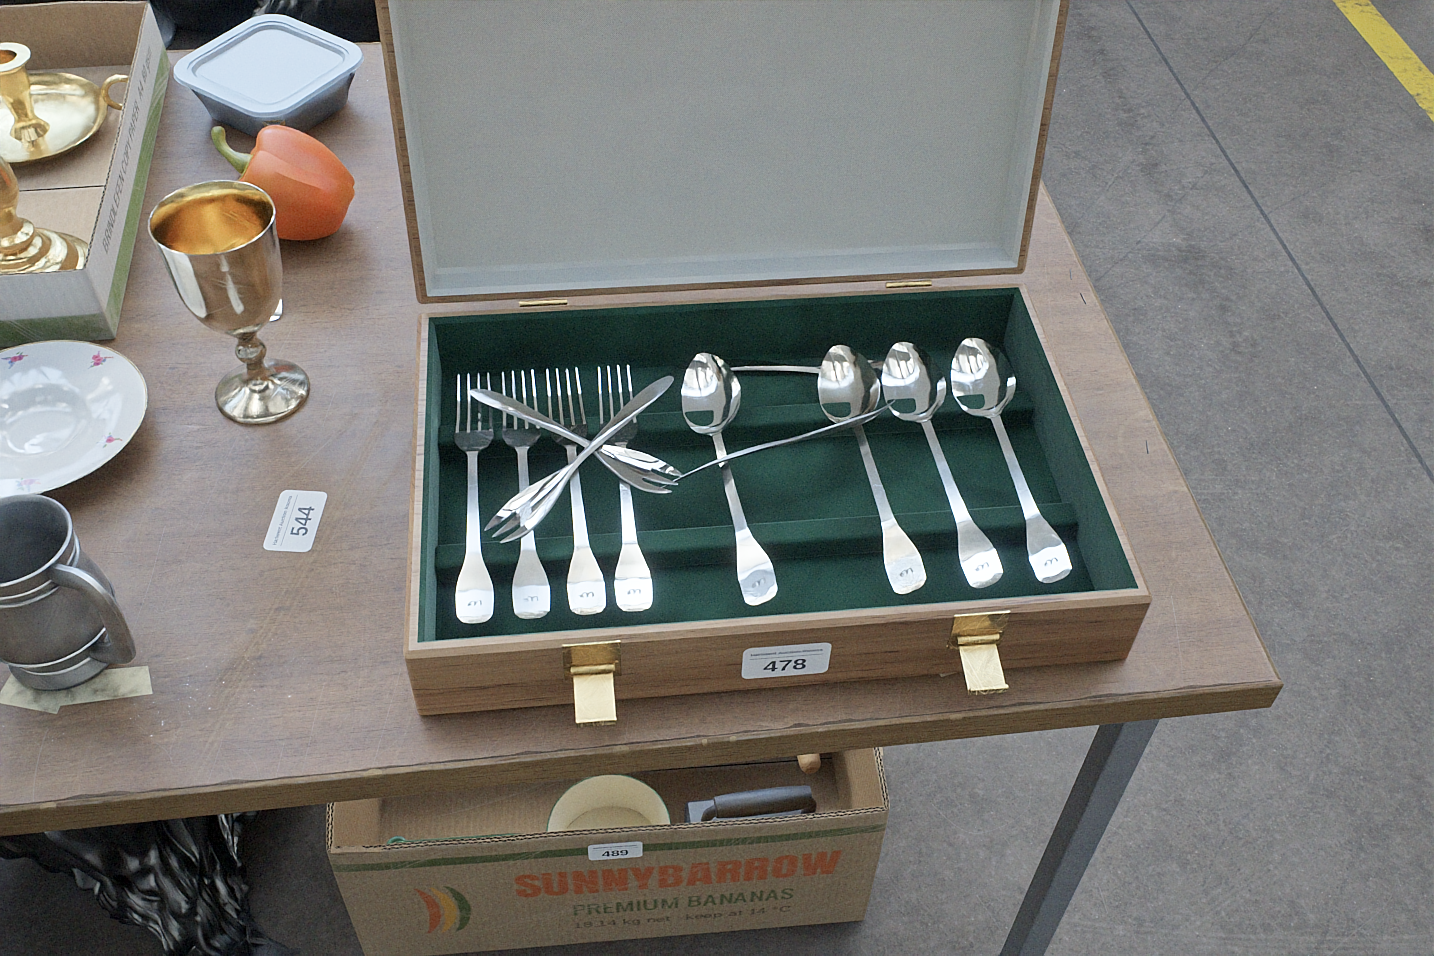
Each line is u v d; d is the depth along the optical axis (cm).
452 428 90.5
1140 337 211.5
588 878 133.3
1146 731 92.4
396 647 82.3
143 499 89.3
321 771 76.6
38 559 80.3
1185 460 194.5
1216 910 149.6
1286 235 229.8
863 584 85.3
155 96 116.5
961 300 96.7
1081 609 78.8
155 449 92.3
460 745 78.0
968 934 146.9
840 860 136.0
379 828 151.4
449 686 77.1
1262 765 161.9
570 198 92.6
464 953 143.7
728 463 87.2
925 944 146.0
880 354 99.3
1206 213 233.1
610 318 94.2
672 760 79.6
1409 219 233.9
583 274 94.7
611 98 88.7
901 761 160.6
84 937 143.4
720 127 90.8
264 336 100.0
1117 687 82.1
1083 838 103.1
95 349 95.3
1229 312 216.2
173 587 84.7
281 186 101.3
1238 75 262.4
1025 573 86.3
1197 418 200.2
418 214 89.3
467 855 127.5
